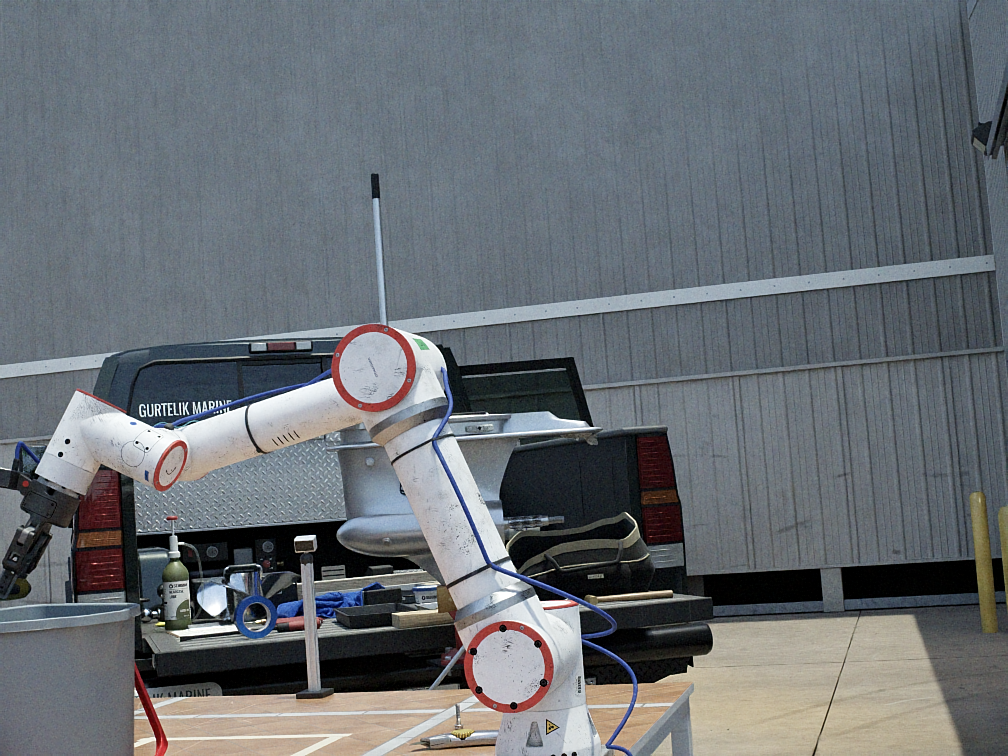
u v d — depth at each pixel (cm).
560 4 1312.5
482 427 364.7
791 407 1228.3
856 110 1226.8
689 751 259.3
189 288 1409.5
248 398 216.2
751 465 1235.5
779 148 1244.6
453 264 1328.3
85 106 1458.3
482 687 174.8
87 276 1444.9
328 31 1381.2
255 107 1399.3
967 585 1256.2
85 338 1441.7
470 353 1318.1
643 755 216.1
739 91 1257.9
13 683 184.0
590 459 504.6
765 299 1240.3
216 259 1402.5
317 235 1371.5
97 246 1444.0
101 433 196.2
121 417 198.2
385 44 1362.4
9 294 1472.3
